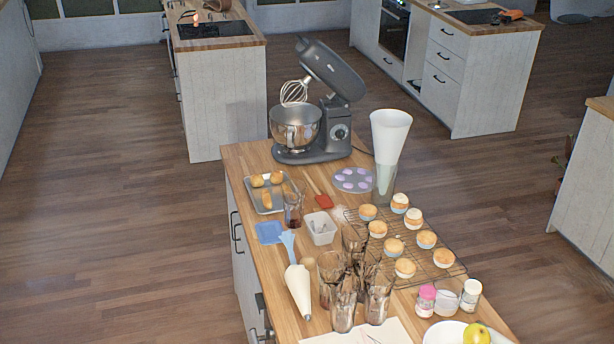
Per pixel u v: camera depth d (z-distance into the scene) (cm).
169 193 358.8
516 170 388.0
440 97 435.8
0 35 421.1
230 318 264.4
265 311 170.2
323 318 146.8
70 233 321.1
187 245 312.4
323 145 221.8
